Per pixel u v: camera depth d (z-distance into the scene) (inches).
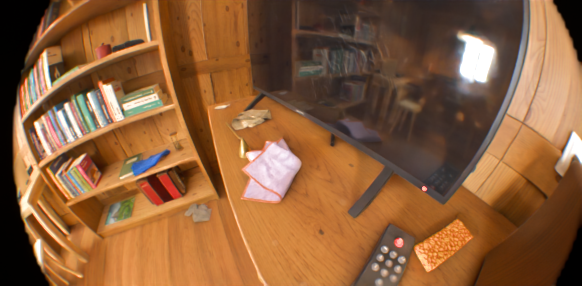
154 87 22.69
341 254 7.05
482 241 5.91
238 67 38.63
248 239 7.62
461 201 8.99
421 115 6.68
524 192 5.40
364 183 11.27
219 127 18.24
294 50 13.13
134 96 20.31
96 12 9.66
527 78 4.03
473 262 5.07
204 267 26.18
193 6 24.61
